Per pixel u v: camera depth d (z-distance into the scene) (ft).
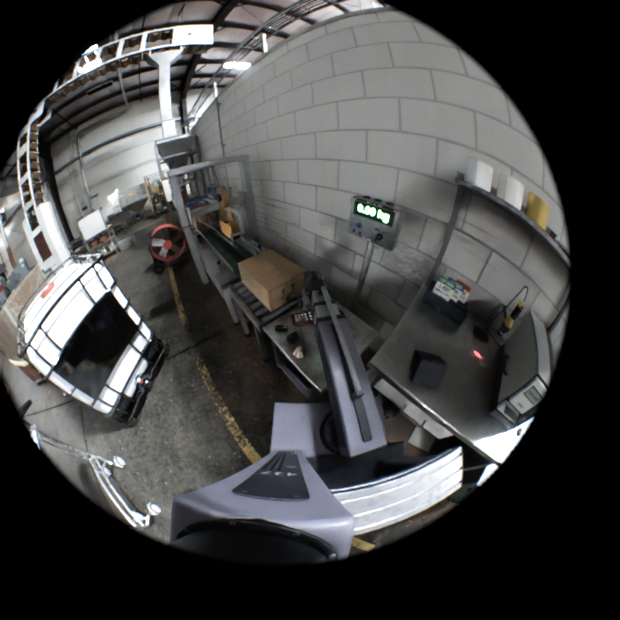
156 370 4.324
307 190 4.283
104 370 2.335
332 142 2.960
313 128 3.092
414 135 1.617
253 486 0.186
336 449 0.941
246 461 2.430
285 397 3.803
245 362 4.701
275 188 5.342
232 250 5.985
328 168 3.418
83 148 12.233
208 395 3.847
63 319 1.599
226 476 2.045
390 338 1.854
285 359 4.268
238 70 16.471
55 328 1.359
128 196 17.613
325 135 2.982
